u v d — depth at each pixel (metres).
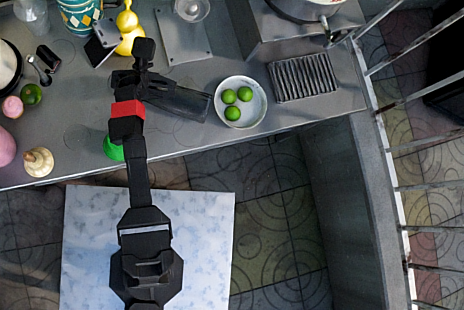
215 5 1.215
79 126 1.168
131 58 1.196
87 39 1.211
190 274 1.160
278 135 1.825
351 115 1.382
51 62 1.171
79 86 1.188
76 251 1.184
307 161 1.835
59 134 1.167
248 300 1.758
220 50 1.191
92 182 1.879
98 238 1.188
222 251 1.167
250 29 1.063
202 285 1.153
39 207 1.869
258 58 1.182
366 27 1.227
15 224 1.859
